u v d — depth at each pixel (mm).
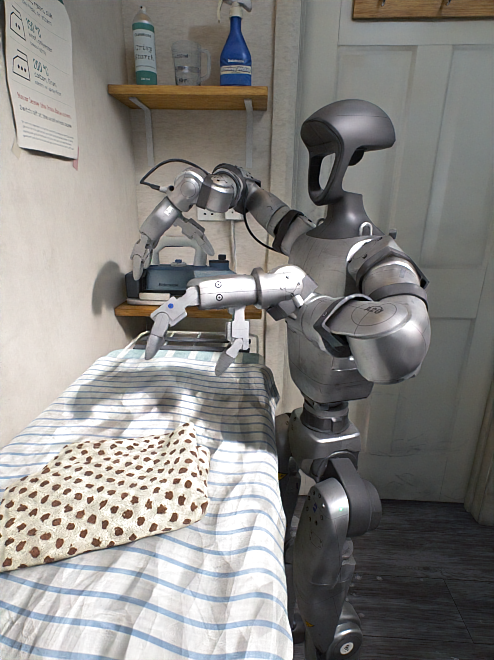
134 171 1182
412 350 365
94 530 368
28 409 677
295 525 985
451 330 1389
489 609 1213
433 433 1521
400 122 1198
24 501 392
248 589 331
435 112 1178
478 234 1285
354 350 388
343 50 1145
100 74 932
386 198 1265
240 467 487
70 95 776
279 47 1058
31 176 669
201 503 387
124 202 1105
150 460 448
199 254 1075
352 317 391
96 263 931
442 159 1224
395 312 371
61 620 312
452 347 1409
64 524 371
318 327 408
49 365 739
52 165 733
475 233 1283
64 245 782
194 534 390
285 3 1028
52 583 341
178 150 1162
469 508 1578
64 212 779
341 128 556
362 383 675
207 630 305
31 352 680
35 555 351
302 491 1628
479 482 1523
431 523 1526
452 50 1132
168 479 406
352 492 668
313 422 741
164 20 1064
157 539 384
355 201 624
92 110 893
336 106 566
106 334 1001
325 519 653
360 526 661
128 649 292
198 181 678
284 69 1074
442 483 1588
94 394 664
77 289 840
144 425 576
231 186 730
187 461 427
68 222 795
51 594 331
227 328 493
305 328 467
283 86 1086
